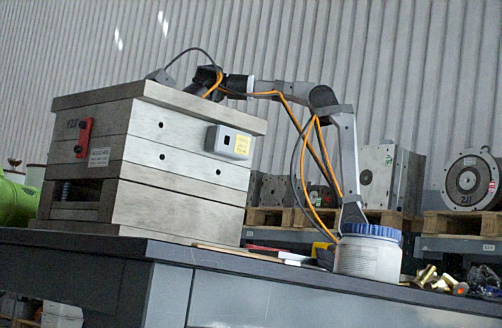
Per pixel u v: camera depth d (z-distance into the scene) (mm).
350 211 1604
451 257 5595
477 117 5892
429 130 6207
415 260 5144
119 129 1157
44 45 12309
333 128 7029
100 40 10919
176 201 1191
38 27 12711
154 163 1167
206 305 926
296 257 1354
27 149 11978
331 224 6191
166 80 1628
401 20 6693
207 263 878
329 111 1641
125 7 10596
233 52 8471
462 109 6012
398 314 1159
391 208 5551
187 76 9019
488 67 5916
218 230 1243
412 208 5718
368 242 1195
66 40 11730
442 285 1268
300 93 1681
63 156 1275
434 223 5059
